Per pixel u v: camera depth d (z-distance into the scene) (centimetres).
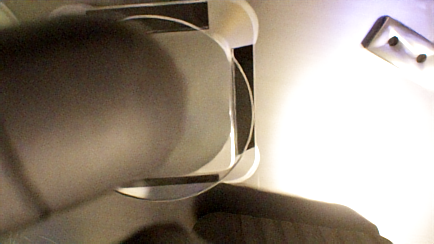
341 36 17.3
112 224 21.9
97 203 21.2
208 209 21.6
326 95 18.6
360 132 19.6
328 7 16.7
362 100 18.8
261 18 16.9
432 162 20.5
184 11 14.4
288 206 21.6
